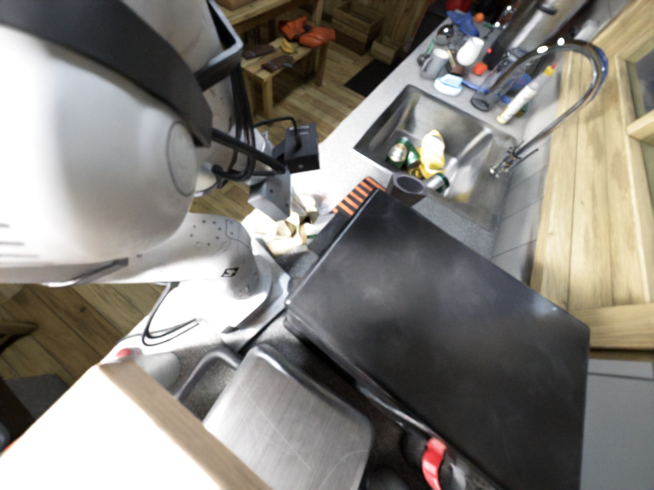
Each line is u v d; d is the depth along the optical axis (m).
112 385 0.080
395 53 2.715
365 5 2.770
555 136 0.642
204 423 0.311
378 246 0.238
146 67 0.068
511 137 0.908
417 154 0.936
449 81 0.988
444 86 0.979
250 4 1.460
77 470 0.070
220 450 0.087
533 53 0.548
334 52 2.780
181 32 0.106
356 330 0.197
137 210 0.070
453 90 0.977
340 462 0.306
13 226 0.056
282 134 2.013
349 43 2.801
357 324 0.199
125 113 0.063
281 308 0.480
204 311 0.390
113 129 0.060
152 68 0.069
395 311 0.209
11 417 0.763
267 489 0.086
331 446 0.312
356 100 2.395
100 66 0.059
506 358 0.204
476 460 0.168
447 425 0.175
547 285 0.394
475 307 0.222
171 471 0.072
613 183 0.533
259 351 0.354
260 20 1.582
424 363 0.193
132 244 0.075
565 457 0.176
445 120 0.976
